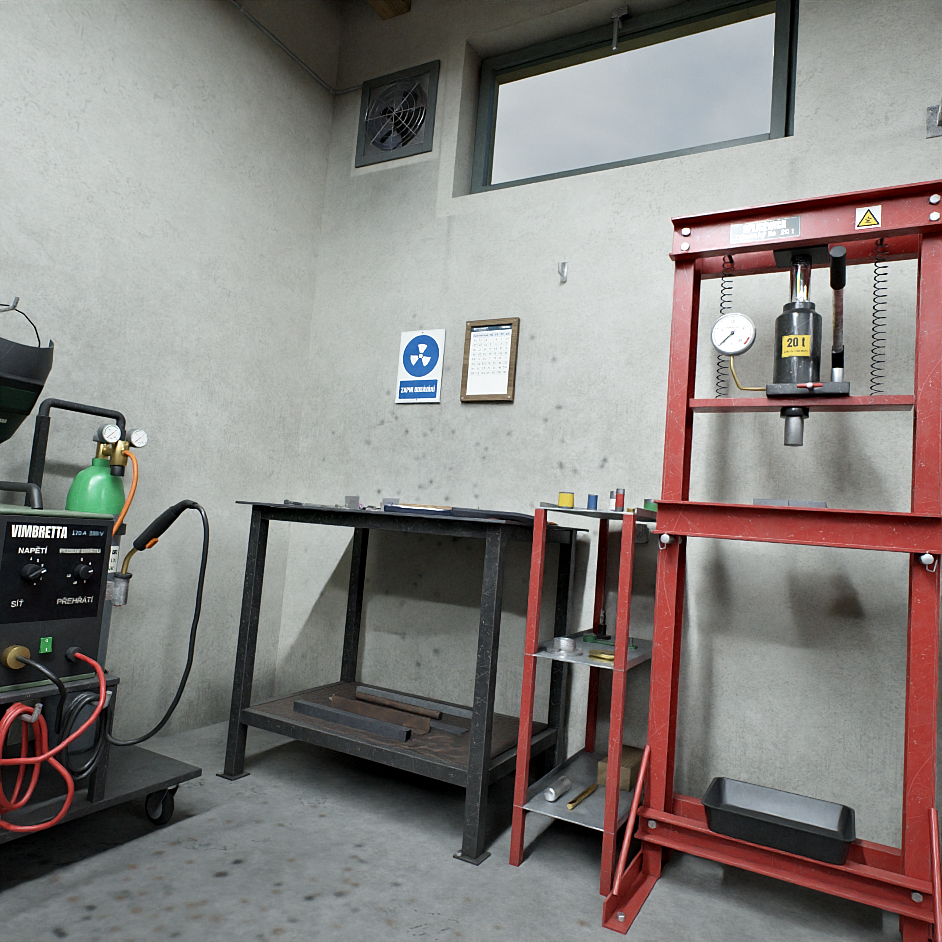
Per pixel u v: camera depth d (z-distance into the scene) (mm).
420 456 2580
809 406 1605
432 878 1553
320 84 2919
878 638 1830
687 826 1568
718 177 2169
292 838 1691
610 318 2286
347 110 2954
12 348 1567
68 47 1990
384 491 2640
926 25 1939
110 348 2131
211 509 2488
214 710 2528
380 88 2876
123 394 2174
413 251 2703
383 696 2309
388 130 3005
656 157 2366
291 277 2804
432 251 2659
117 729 2191
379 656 2567
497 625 1712
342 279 2860
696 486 2095
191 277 2382
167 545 2332
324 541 2750
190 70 2353
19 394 1592
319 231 2942
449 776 1708
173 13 2288
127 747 1845
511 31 2636
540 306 2413
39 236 1936
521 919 1418
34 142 1916
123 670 2203
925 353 1491
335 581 2702
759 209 1655
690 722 2028
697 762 2007
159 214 2266
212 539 2496
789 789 1888
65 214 1997
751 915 1505
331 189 2947
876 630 1834
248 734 2446
